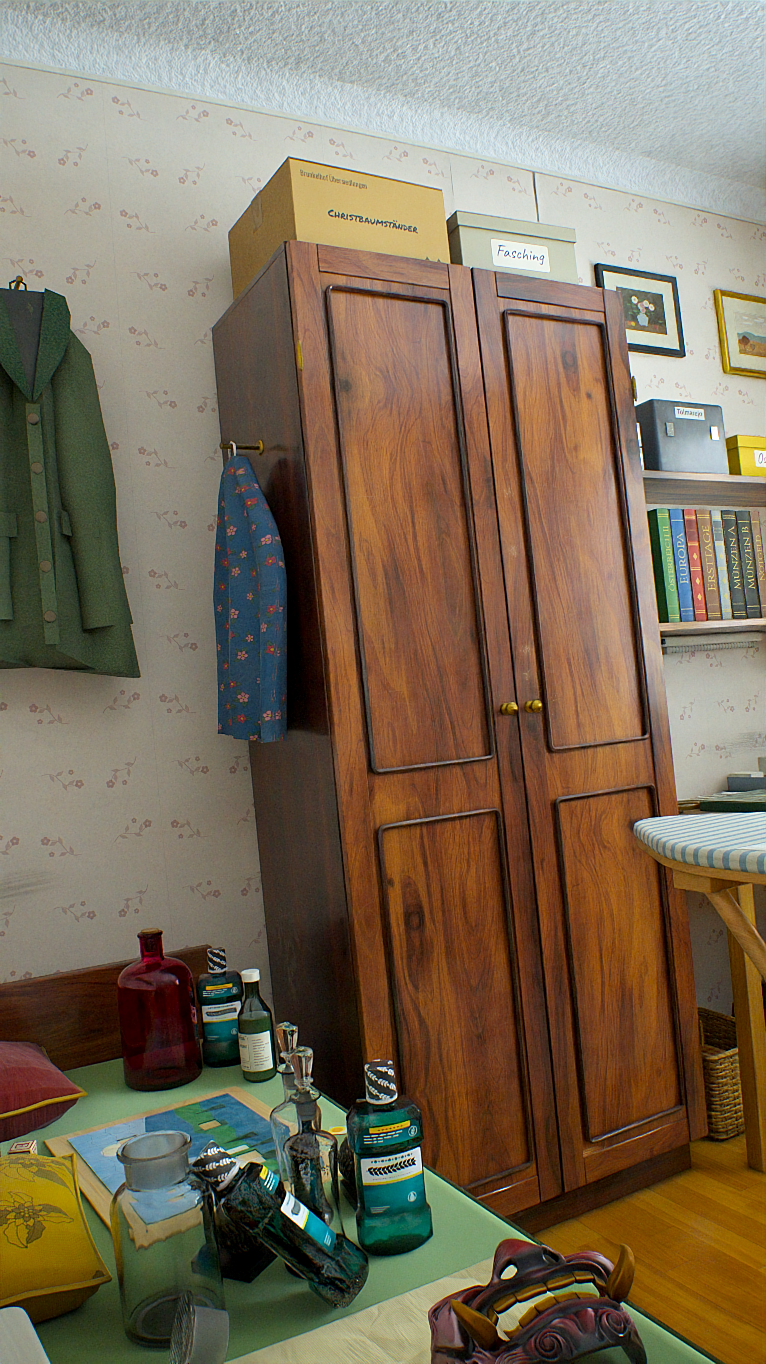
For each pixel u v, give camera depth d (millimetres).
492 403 1979
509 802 1928
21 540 1873
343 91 2356
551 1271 876
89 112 2101
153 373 2130
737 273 3033
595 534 2085
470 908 1873
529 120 2557
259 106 2291
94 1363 951
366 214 1956
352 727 1780
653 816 2104
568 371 2084
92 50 2092
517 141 2625
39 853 1948
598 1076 1987
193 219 2198
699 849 1095
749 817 1296
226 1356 948
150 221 2150
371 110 2419
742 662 2909
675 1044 2085
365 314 1861
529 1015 1914
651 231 2870
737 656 2901
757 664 2938
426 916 1827
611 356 2140
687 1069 2095
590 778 2031
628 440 2144
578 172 2750
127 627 1941
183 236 2184
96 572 1921
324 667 1786
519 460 1998
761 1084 2097
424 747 1852
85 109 2097
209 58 2187
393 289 1894
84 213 2082
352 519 1816
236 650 1889
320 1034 1917
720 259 3001
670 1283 1722
